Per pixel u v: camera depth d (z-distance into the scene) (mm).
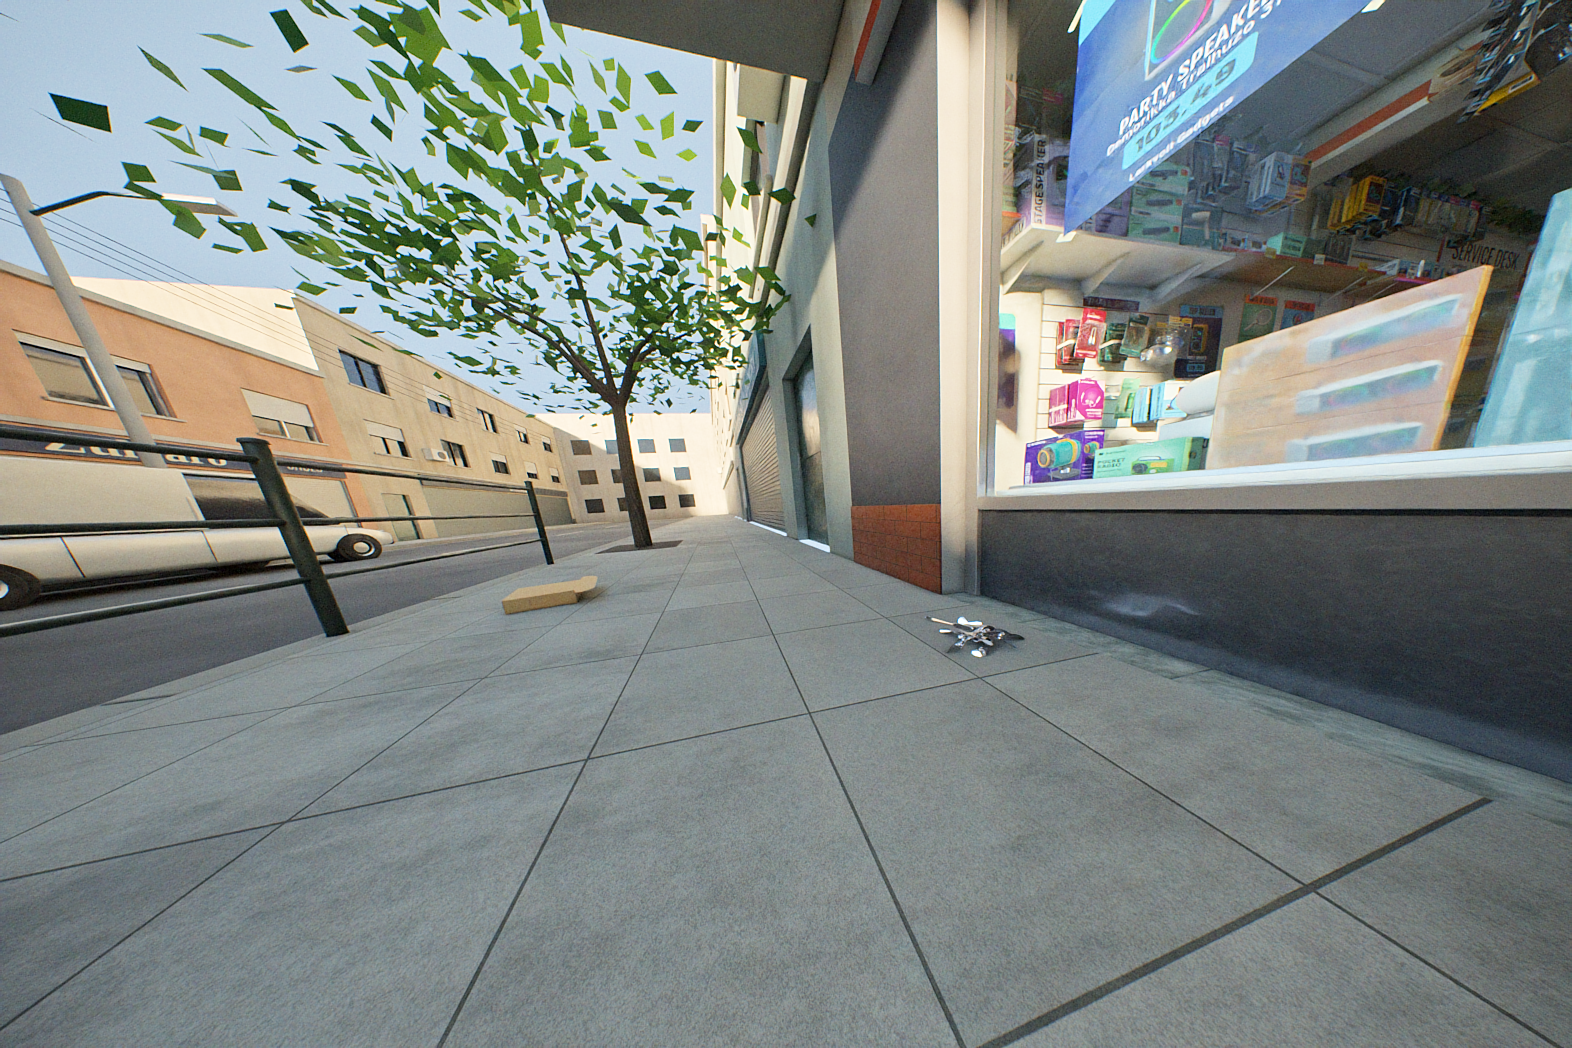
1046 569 990
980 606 1134
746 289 4258
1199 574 672
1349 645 519
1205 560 660
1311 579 544
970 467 1193
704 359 3702
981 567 1239
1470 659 435
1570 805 368
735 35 1402
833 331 1902
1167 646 739
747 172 3543
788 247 2437
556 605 1493
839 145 1531
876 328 1462
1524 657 405
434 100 2045
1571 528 373
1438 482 429
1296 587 559
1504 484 393
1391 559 476
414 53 1691
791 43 1438
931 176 1032
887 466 1548
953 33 944
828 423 2194
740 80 2028
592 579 1745
